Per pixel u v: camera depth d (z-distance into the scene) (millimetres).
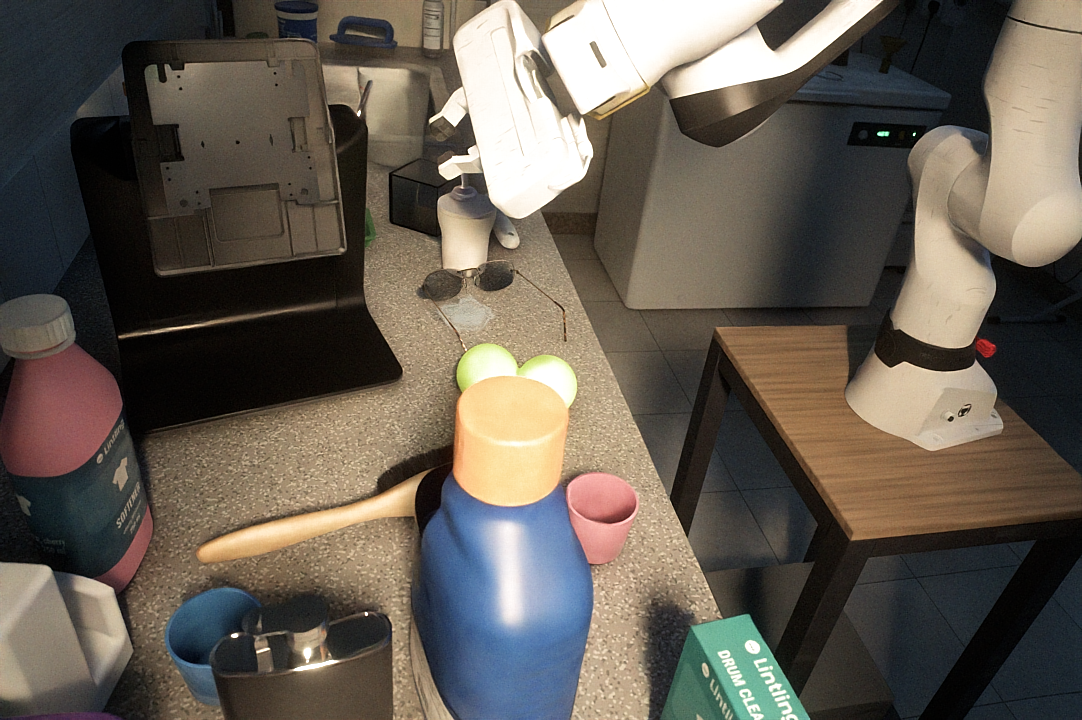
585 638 411
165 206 651
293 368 778
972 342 1007
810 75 688
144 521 580
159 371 751
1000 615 1119
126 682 502
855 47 3077
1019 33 809
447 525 411
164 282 762
